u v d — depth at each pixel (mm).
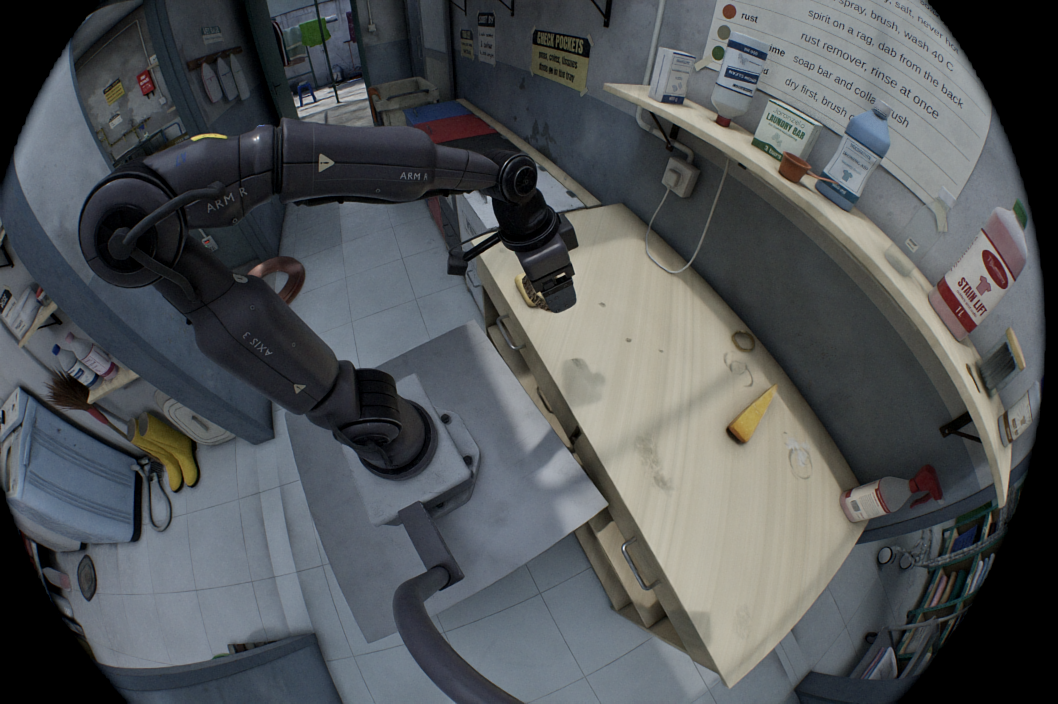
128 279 104
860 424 464
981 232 128
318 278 1919
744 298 719
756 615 354
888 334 378
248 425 1133
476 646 863
